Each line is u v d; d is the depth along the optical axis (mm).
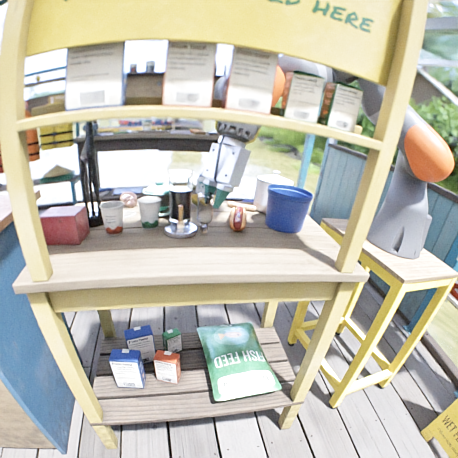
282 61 525
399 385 1426
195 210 815
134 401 912
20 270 684
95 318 1498
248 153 567
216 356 1017
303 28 302
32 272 439
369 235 977
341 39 319
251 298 649
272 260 624
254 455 1049
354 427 1197
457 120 5445
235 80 371
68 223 540
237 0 255
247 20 283
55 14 188
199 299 616
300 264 630
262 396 1011
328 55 339
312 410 1247
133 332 955
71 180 2301
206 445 1055
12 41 174
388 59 348
